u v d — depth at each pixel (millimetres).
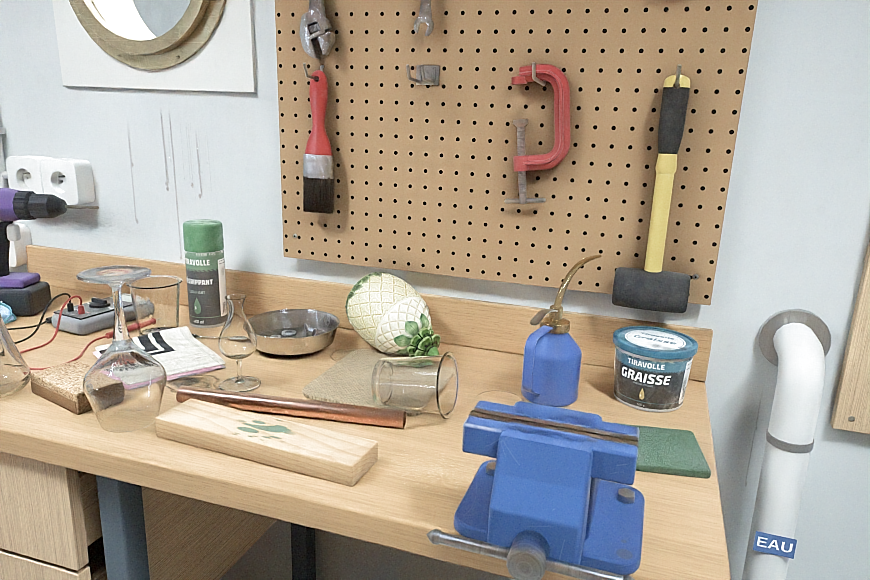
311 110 1057
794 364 864
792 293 936
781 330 930
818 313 931
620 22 900
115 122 1238
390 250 1095
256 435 738
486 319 1078
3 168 1338
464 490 690
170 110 1193
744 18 853
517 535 530
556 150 948
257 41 1105
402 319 1000
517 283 1038
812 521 1005
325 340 1034
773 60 874
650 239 924
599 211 970
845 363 922
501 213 1019
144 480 736
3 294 1165
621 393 905
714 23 865
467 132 1005
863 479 967
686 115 902
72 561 825
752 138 904
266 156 1153
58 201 1150
